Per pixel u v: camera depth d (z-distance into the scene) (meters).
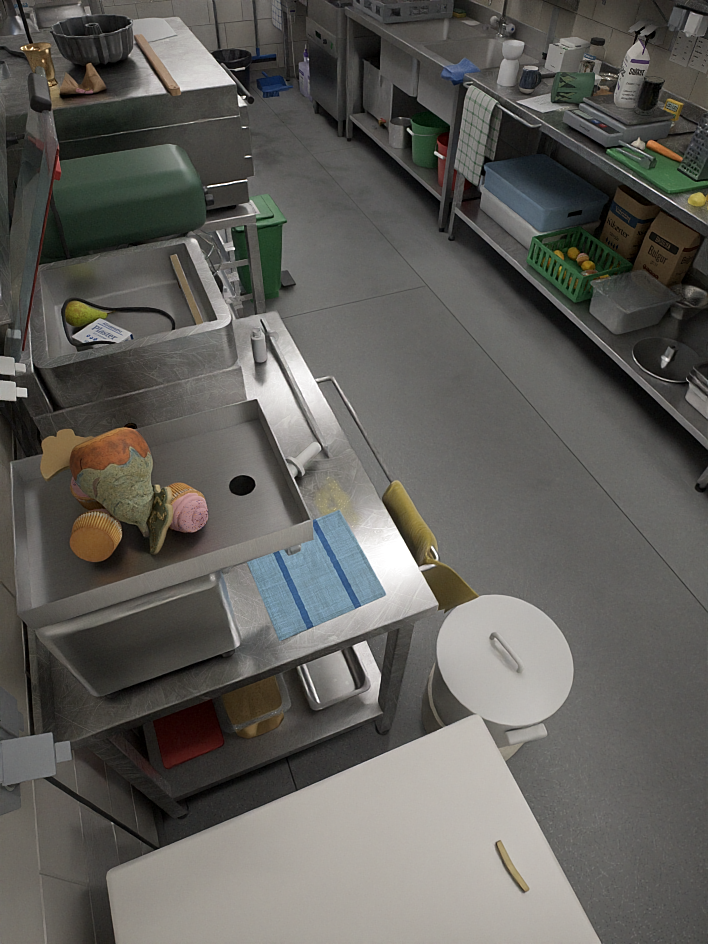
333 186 4.076
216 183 1.940
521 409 2.652
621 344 2.614
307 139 4.613
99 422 1.264
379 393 2.712
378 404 2.665
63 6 3.427
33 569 0.759
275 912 0.784
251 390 1.470
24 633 1.006
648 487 2.368
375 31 3.647
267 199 2.983
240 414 0.920
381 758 0.914
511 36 3.475
